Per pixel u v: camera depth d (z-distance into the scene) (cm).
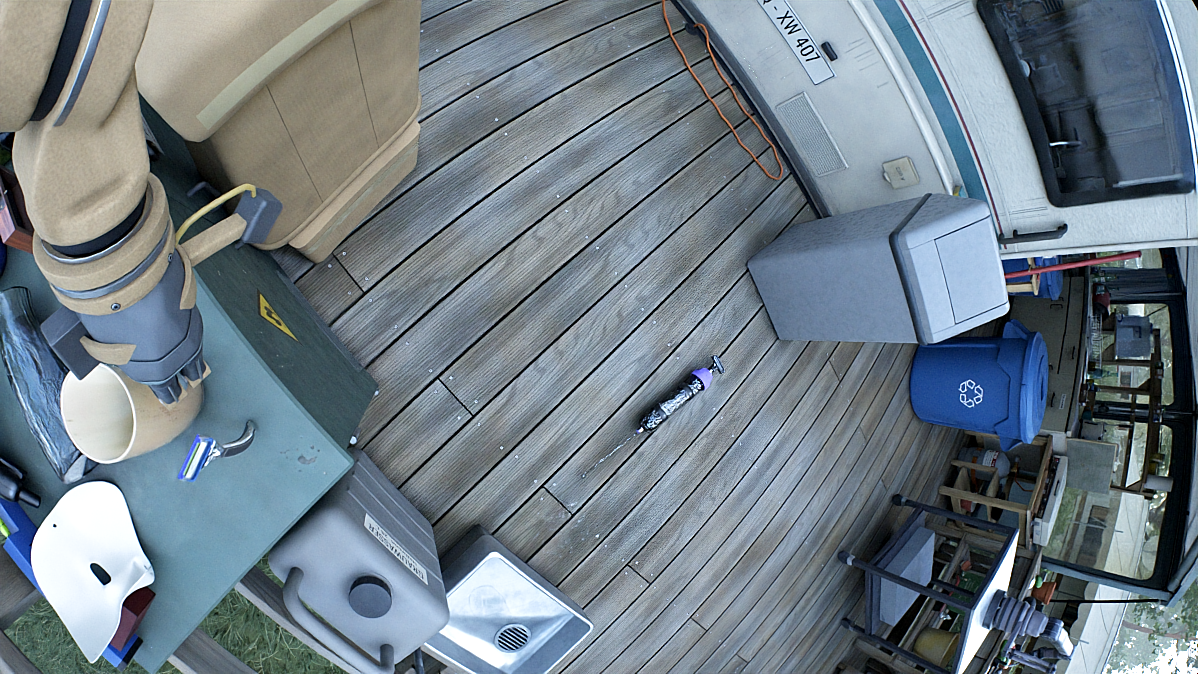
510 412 122.0
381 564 64.7
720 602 156.9
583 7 128.1
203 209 14.6
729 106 153.7
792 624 178.4
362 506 73.8
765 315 160.5
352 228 102.3
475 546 103.5
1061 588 376.7
